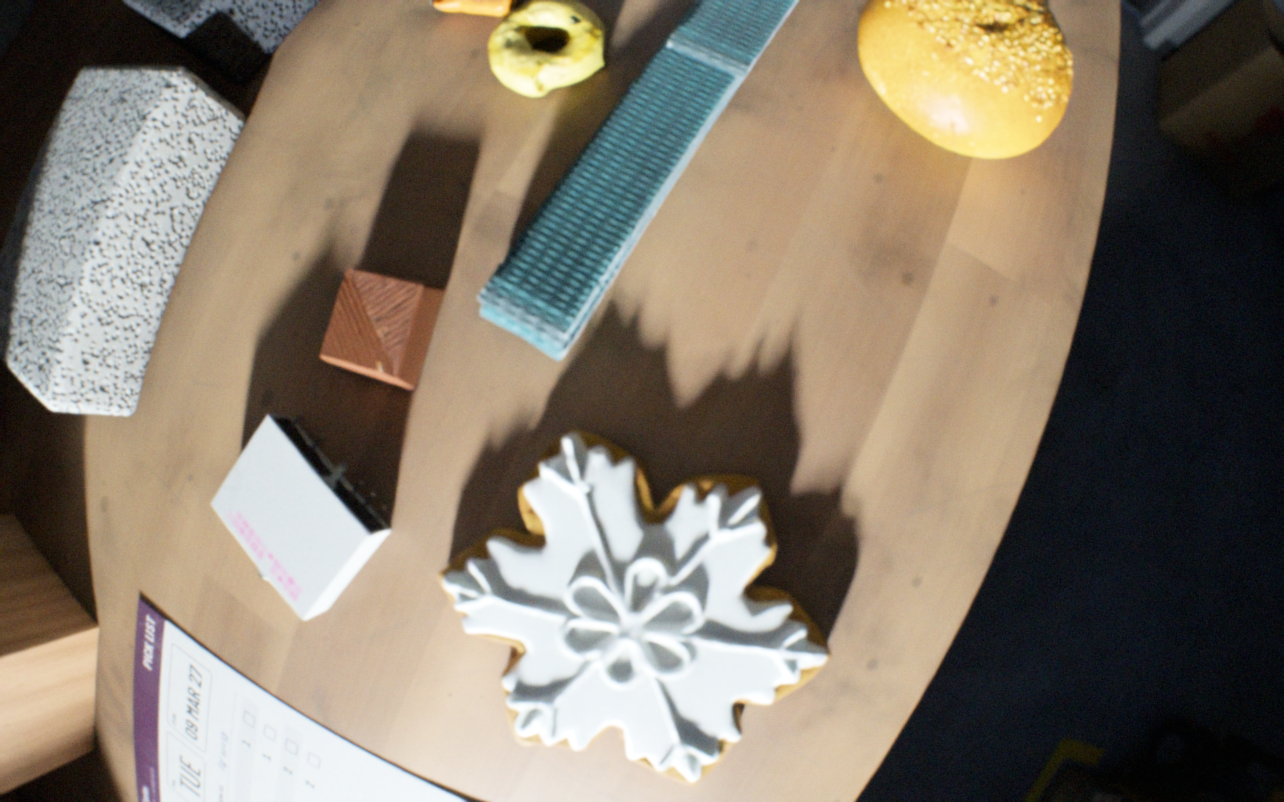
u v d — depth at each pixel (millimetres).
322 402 144
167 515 143
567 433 135
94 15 166
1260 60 619
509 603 130
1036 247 141
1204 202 1040
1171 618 971
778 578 137
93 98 114
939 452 138
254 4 130
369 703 138
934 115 128
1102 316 1029
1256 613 952
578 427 141
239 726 137
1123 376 1018
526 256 132
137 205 120
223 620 140
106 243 113
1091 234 141
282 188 149
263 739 137
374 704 138
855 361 141
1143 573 984
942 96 123
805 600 137
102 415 147
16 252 111
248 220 149
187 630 140
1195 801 797
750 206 144
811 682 135
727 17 137
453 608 139
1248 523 975
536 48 150
